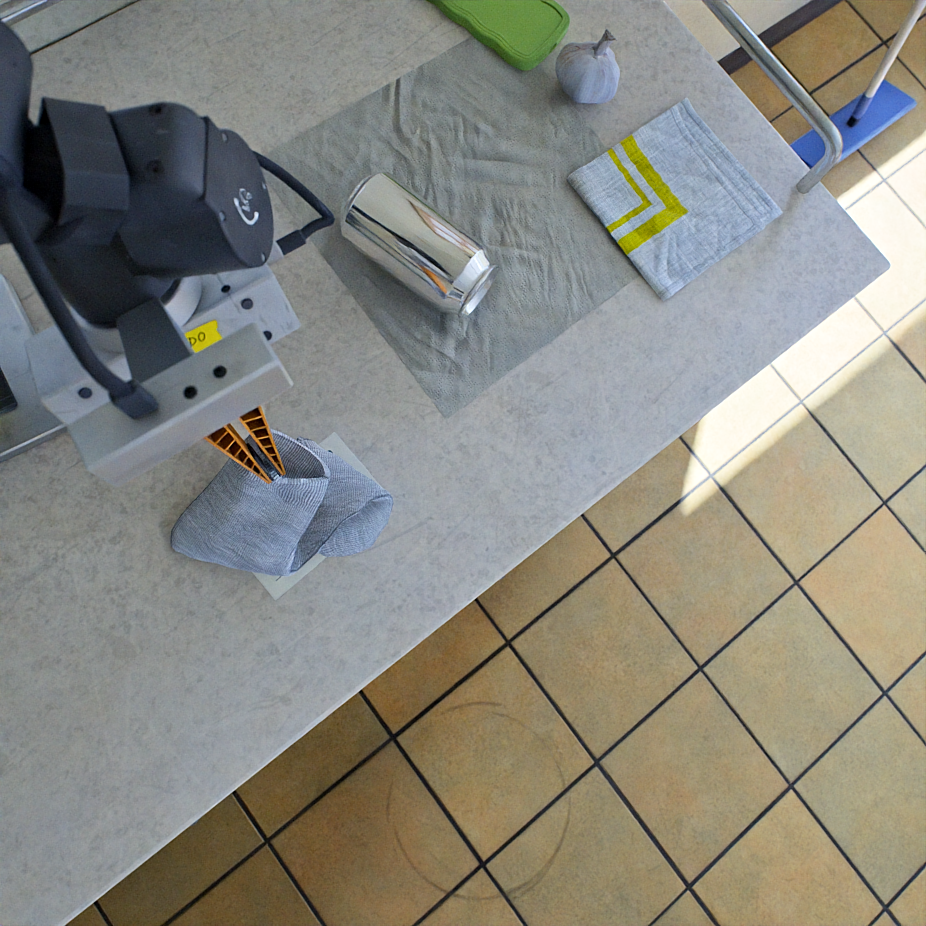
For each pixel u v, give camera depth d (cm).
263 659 53.0
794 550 162.6
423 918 138.7
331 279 59.8
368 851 139.9
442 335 59.8
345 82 63.9
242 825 138.4
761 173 66.7
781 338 63.4
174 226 28.9
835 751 154.1
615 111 66.4
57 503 53.7
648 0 69.5
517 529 57.1
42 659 51.4
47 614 52.0
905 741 156.2
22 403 53.5
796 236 65.7
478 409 58.9
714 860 146.8
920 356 176.8
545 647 151.9
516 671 150.2
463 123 64.3
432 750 145.1
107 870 49.0
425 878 140.1
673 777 149.2
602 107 66.3
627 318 62.1
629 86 67.1
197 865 136.1
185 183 26.8
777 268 64.8
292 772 141.4
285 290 59.2
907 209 185.5
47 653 51.5
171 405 29.2
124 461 29.3
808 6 184.8
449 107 64.4
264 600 53.9
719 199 65.1
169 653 52.4
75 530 53.4
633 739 149.9
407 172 62.6
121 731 50.9
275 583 54.1
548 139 64.9
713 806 148.9
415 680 147.6
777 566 161.3
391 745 144.5
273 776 140.8
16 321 54.8
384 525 55.4
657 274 62.7
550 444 58.9
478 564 56.2
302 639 53.6
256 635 53.3
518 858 142.6
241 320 37.1
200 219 28.6
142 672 51.9
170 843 136.4
